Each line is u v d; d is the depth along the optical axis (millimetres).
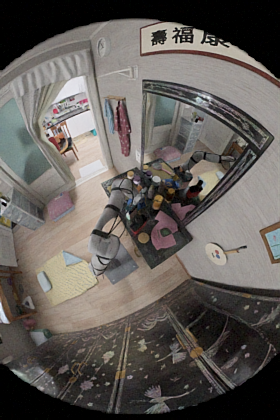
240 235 402
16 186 1052
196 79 156
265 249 261
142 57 164
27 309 992
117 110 671
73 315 1107
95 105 894
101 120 1133
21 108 343
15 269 1286
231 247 488
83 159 2228
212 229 601
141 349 398
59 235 1584
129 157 1197
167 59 127
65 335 797
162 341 416
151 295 1266
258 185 233
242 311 259
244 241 384
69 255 1440
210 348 184
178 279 1334
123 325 849
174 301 897
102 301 1232
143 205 926
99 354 401
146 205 943
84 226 1639
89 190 1884
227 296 467
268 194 202
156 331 557
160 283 1326
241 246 411
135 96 475
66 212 1700
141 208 914
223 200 436
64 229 1622
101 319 1117
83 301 1216
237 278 483
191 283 1048
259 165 195
